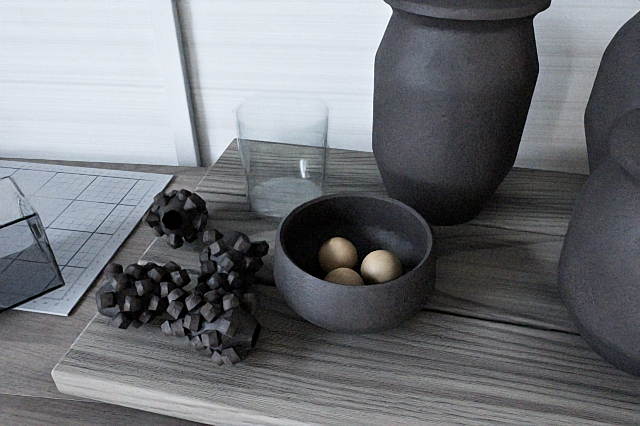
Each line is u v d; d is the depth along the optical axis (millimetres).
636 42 379
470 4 341
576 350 346
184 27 574
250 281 373
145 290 339
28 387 382
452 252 428
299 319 370
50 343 415
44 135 673
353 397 319
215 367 338
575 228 323
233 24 567
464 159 398
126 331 363
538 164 621
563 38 539
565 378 328
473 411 310
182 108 612
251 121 630
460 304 381
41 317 437
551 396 318
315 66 583
